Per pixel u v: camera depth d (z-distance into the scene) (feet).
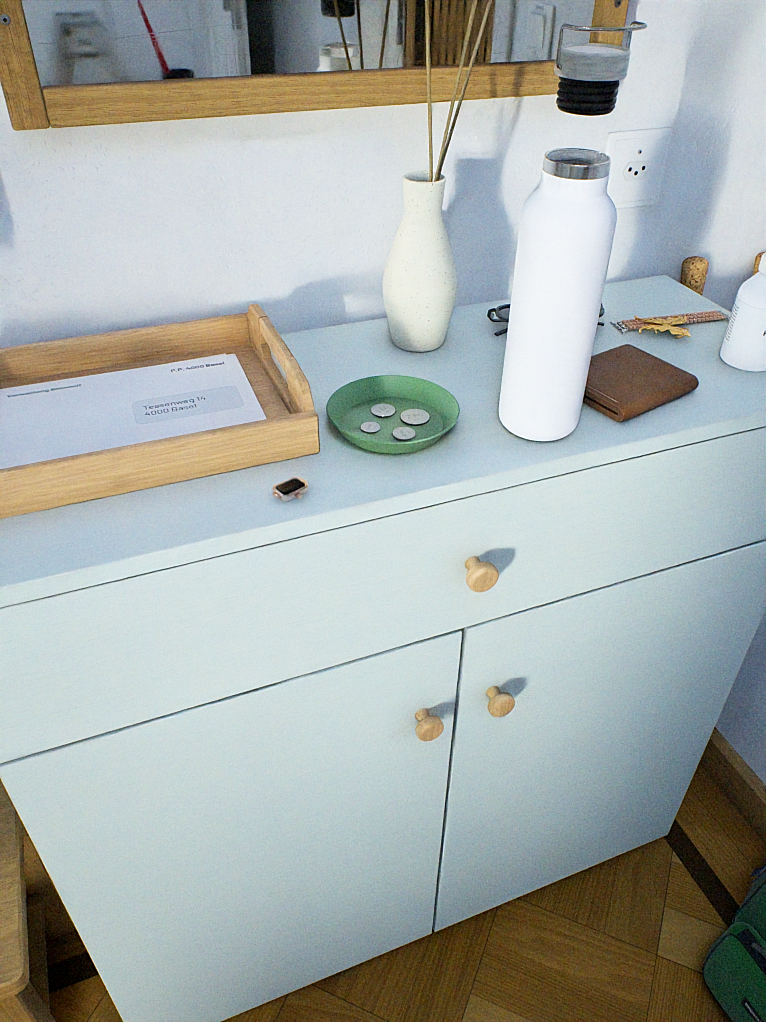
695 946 4.111
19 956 2.630
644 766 3.682
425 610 2.422
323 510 2.047
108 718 2.178
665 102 2.967
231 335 2.677
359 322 2.935
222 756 2.462
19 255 2.436
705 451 2.487
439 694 2.711
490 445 2.301
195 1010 3.401
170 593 2.003
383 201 2.776
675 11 2.775
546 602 2.635
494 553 2.388
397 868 3.342
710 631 3.172
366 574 2.232
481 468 2.208
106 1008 3.835
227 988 3.394
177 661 2.151
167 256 2.606
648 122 2.988
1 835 2.962
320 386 2.554
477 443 2.308
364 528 2.125
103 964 2.906
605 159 1.934
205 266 2.673
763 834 4.552
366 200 2.751
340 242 2.804
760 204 3.425
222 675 2.250
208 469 2.137
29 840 3.562
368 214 2.783
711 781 4.880
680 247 3.396
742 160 3.254
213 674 2.233
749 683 4.467
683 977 3.992
